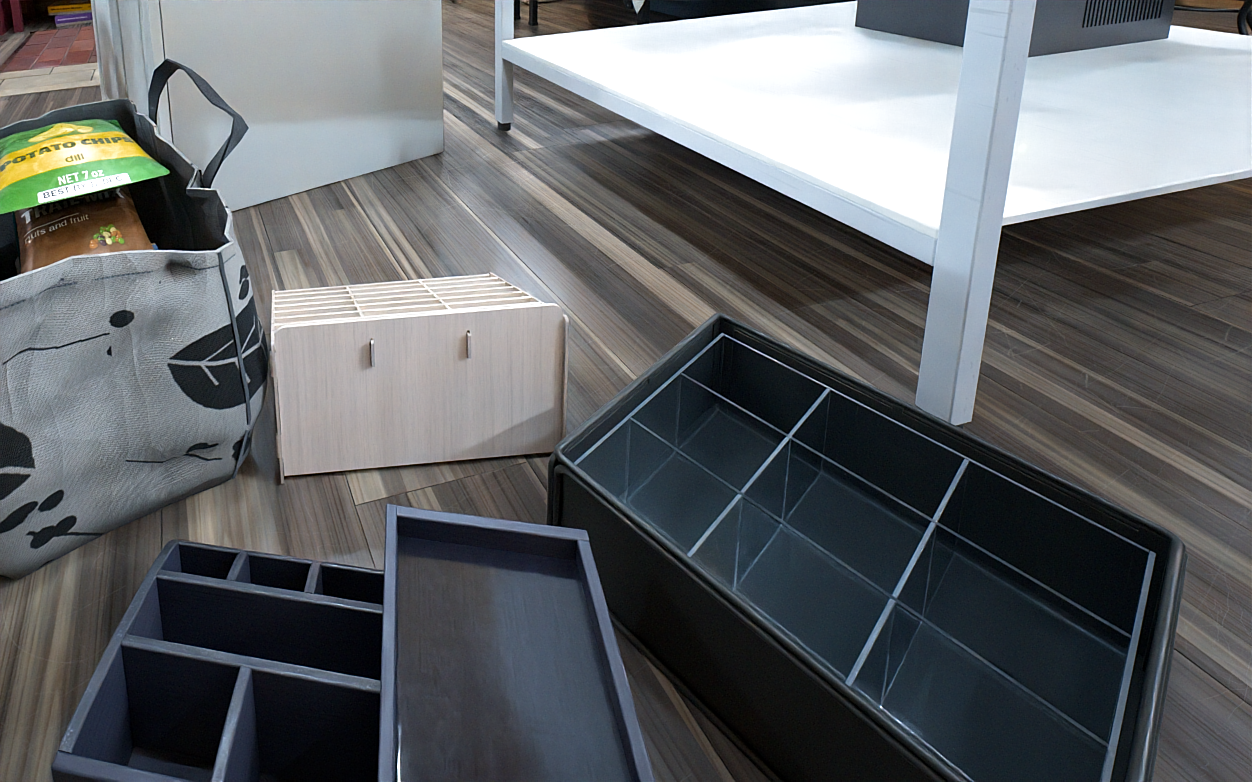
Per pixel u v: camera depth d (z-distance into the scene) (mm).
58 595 560
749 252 983
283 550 586
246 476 662
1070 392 700
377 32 1285
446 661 418
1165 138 798
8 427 523
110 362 568
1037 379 720
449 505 618
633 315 862
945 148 806
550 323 632
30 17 3314
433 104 1375
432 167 1338
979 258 611
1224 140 784
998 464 520
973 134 601
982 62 589
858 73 1098
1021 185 709
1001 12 572
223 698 428
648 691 470
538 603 448
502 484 635
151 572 501
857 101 975
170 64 884
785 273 929
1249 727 432
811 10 1561
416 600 455
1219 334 768
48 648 521
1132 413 670
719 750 437
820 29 1387
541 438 656
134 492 592
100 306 555
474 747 377
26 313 531
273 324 682
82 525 580
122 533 611
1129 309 817
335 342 627
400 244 1063
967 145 606
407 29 1317
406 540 496
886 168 764
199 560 544
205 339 588
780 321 834
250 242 1097
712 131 900
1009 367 739
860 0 1377
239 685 406
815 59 1186
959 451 540
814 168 775
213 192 698
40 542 554
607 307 880
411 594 459
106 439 571
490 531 484
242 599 484
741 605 422
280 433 637
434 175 1301
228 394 598
